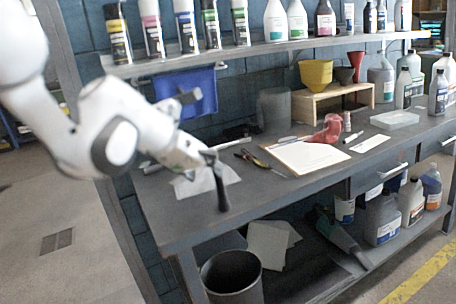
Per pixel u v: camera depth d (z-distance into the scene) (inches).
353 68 61.10
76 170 19.21
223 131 52.99
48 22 34.35
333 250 61.52
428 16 175.30
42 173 127.55
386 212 58.25
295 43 46.19
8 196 108.90
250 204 33.42
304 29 50.10
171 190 37.30
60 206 99.47
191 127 51.18
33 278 67.97
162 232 29.45
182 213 32.46
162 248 27.93
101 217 92.01
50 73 173.68
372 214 58.90
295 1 47.84
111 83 19.10
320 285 52.47
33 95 17.49
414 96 69.99
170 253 28.61
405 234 63.92
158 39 36.41
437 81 54.26
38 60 15.32
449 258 66.76
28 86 16.61
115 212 46.89
